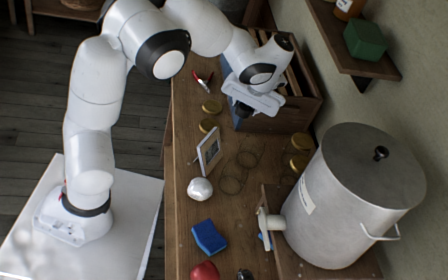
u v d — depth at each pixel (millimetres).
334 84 1518
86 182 861
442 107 991
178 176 1330
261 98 1262
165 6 800
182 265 1122
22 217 1144
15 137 2236
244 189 1363
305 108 1504
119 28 757
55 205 1098
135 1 769
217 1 2015
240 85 1239
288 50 1087
